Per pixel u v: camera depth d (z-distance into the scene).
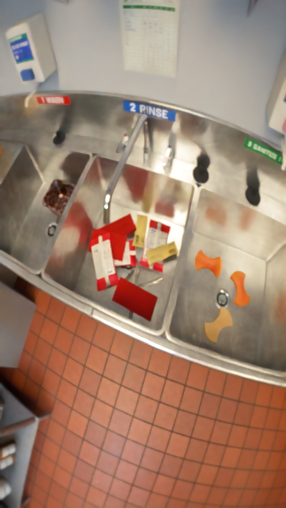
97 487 1.096
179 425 1.265
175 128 0.754
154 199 1.009
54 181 1.123
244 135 0.647
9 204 0.998
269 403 1.250
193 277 1.008
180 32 0.470
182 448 1.201
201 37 0.459
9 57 0.648
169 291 0.990
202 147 0.774
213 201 0.855
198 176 0.829
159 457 1.185
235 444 1.172
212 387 1.345
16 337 1.363
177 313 0.954
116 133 0.880
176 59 0.545
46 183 1.251
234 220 0.890
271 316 0.816
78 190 0.841
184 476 1.118
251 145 0.663
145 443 1.228
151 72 0.613
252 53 0.428
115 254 1.017
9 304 1.238
